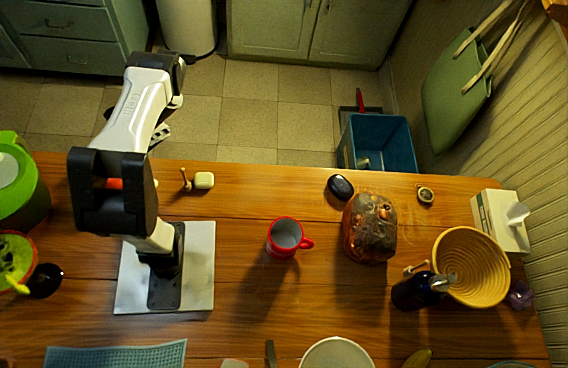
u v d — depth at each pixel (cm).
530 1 103.9
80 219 47.2
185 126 190.0
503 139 111.9
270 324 83.2
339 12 180.1
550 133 94.5
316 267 90.1
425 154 160.7
